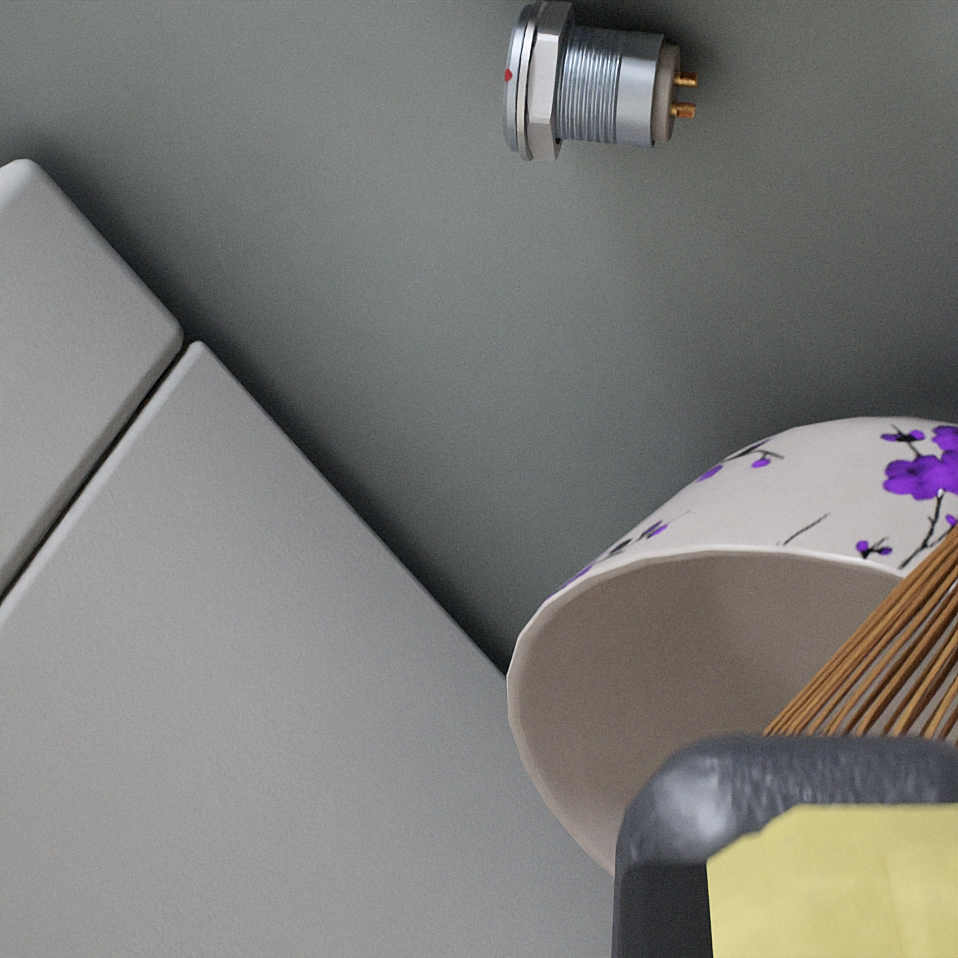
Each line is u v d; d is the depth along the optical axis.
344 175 0.286
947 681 0.296
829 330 0.268
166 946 0.290
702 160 0.257
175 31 0.279
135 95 0.292
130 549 0.300
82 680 0.290
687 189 0.261
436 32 0.260
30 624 0.285
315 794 0.315
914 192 0.246
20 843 0.277
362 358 0.313
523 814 0.345
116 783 0.290
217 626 0.308
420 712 0.333
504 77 0.261
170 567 0.304
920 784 0.067
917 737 0.070
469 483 0.324
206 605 0.308
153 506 0.304
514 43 0.237
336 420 0.327
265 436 0.322
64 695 0.287
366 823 0.321
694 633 0.294
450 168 0.277
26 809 0.279
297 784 0.313
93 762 0.288
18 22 0.291
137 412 0.308
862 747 0.068
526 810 0.345
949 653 0.161
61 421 0.296
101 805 0.288
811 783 0.067
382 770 0.325
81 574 0.293
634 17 0.245
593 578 0.244
